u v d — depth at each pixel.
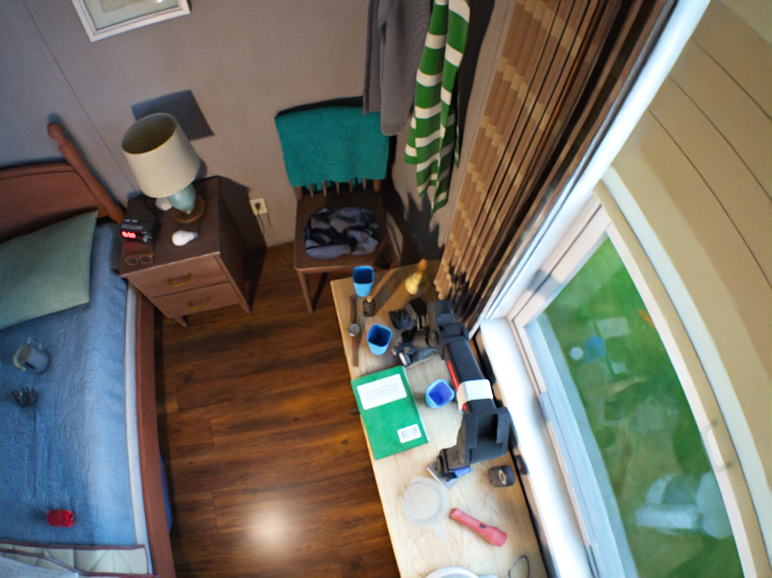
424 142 1.025
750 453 0.356
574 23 0.385
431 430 1.107
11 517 0.989
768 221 0.307
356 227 1.683
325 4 1.115
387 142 1.567
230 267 1.680
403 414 1.094
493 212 0.723
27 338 1.293
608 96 0.416
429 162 1.120
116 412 1.307
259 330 1.996
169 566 1.283
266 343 1.966
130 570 1.039
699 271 0.415
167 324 1.994
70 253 1.332
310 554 1.535
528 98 0.523
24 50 0.887
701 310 0.422
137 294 1.705
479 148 0.728
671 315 0.471
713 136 0.349
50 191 1.344
